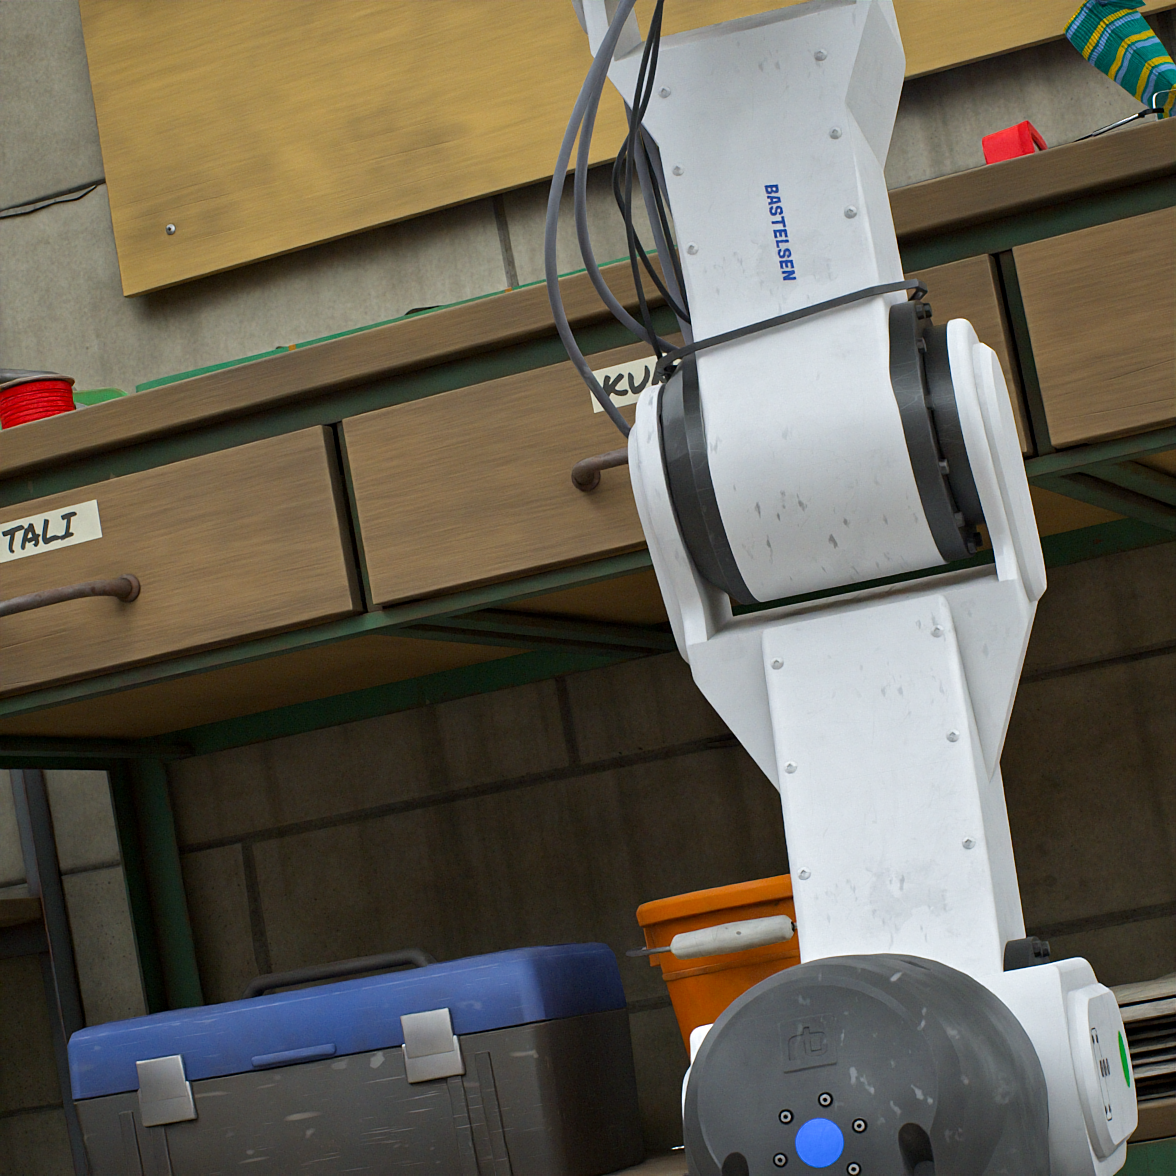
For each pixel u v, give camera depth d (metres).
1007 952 1.664
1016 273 2.139
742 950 2.279
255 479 2.324
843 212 1.736
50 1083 3.051
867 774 1.709
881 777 1.706
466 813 2.900
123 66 3.037
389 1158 2.449
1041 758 2.704
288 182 2.963
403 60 2.925
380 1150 2.451
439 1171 2.435
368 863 2.935
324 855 2.952
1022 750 2.711
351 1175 2.458
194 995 2.964
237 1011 2.498
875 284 1.726
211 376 2.334
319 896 2.952
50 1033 3.053
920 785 1.698
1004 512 1.728
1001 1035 1.458
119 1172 2.522
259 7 2.984
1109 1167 1.596
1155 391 2.079
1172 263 2.079
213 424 2.358
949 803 1.690
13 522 2.399
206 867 2.998
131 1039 2.524
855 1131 1.372
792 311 1.726
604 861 2.848
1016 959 1.654
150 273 3.013
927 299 2.141
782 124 1.752
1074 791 2.692
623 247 2.871
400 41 2.927
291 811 2.966
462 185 2.896
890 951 1.668
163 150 3.015
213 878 2.995
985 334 2.124
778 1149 1.379
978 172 2.125
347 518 2.342
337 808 2.948
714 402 1.726
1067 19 2.692
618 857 2.843
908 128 2.776
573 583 2.247
